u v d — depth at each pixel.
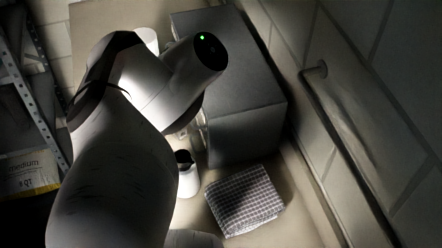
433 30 0.512
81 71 1.407
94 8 1.642
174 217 1.068
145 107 0.585
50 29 1.739
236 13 1.247
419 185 0.618
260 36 1.206
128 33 0.575
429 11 0.510
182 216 1.071
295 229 1.052
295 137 1.117
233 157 1.146
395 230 0.716
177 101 0.594
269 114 1.038
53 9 1.668
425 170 0.597
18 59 1.358
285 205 1.096
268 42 1.154
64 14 1.704
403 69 0.595
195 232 0.637
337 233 0.940
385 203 0.729
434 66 0.527
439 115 0.539
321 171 0.992
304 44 0.922
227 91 1.039
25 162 1.952
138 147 0.373
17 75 1.317
